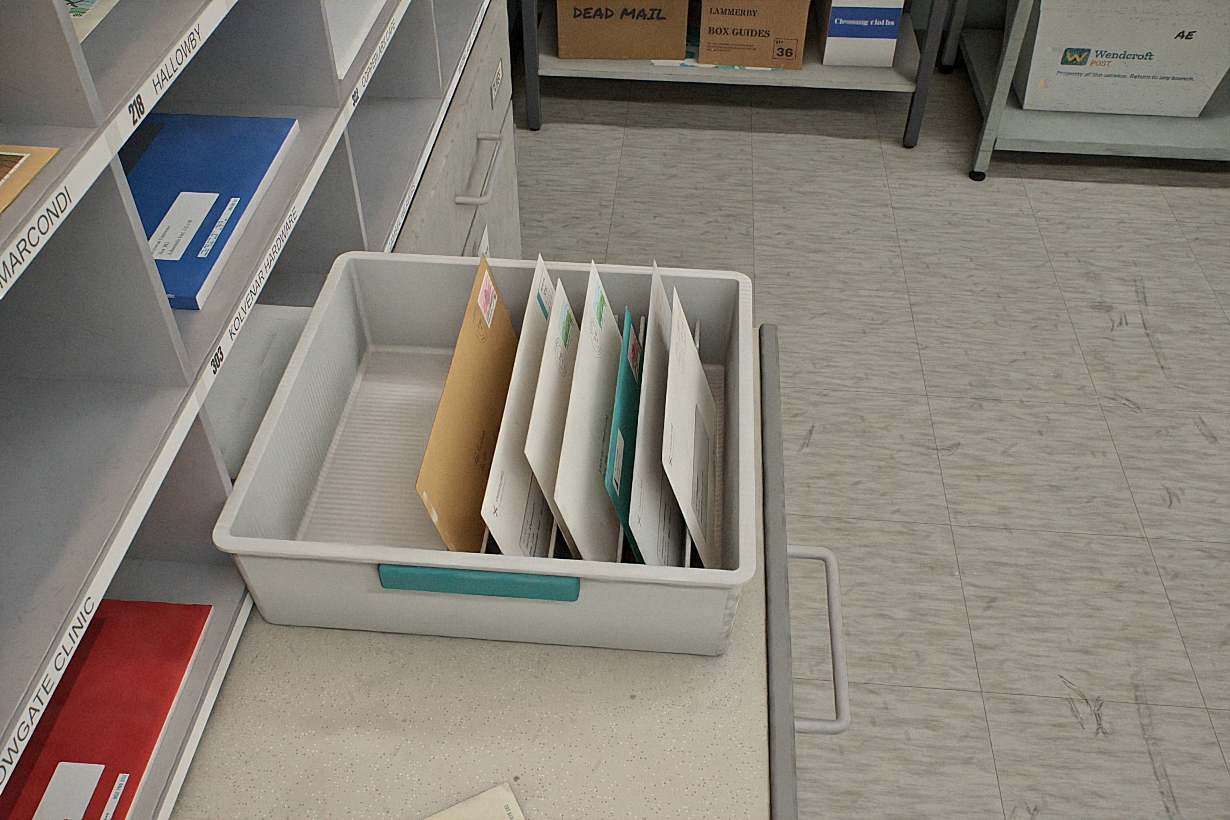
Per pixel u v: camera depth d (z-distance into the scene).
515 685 0.634
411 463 0.757
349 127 1.054
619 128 2.648
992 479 1.818
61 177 0.436
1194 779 1.433
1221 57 2.363
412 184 0.987
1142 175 2.508
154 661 0.612
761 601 0.679
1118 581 1.666
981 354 2.048
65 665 0.458
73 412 0.552
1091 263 2.260
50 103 0.457
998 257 2.273
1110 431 1.902
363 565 0.608
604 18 2.493
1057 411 1.938
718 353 0.824
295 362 0.710
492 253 1.340
